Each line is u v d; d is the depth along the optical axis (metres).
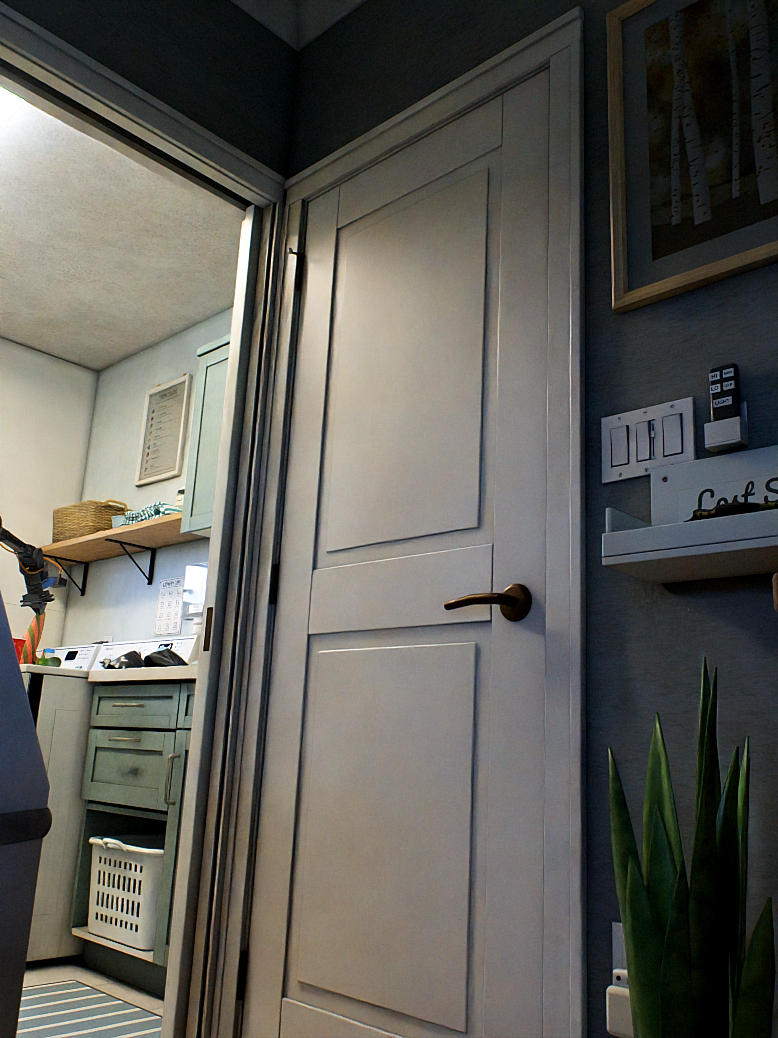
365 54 2.219
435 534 1.732
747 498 1.298
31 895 0.925
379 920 1.623
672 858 1.078
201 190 2.254
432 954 1.529
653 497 1.403
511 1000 1.407
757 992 0.946
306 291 2.183
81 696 2.994
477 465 1.691
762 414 1.325
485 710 1.565
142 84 2.050
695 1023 0.970
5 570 4.355
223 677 2.019
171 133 2.075
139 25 2.066
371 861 1.665
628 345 1.511
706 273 1.408
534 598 1.536
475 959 1.474
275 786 1.885
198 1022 1.839
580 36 1.720
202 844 1.949
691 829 1.268
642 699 1.360
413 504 1.785
